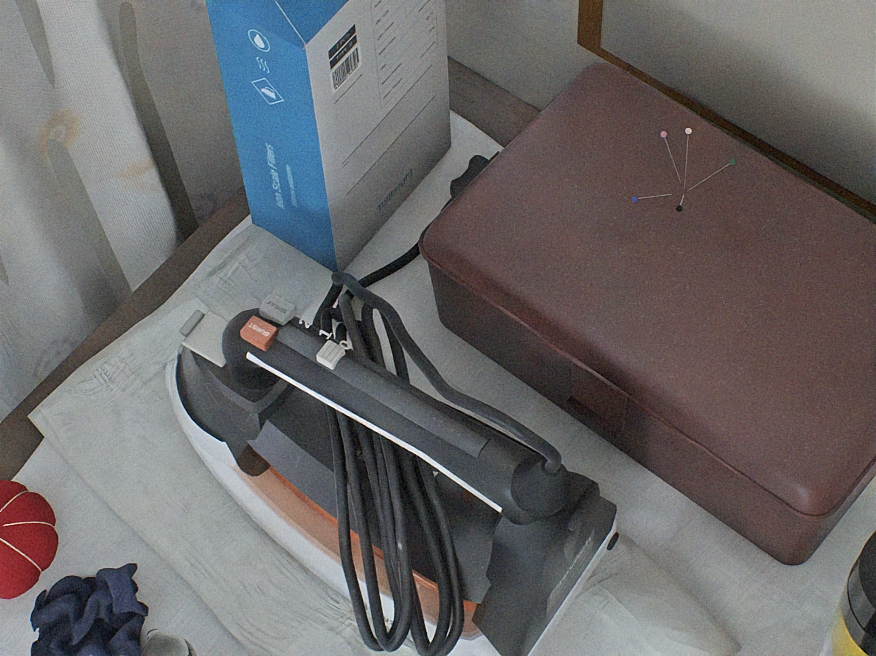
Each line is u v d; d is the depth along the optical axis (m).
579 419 1.123
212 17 1.034
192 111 1.284
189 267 1.204
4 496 1.084
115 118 1.188
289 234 1.191
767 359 1.027
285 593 1.076
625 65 1.306
